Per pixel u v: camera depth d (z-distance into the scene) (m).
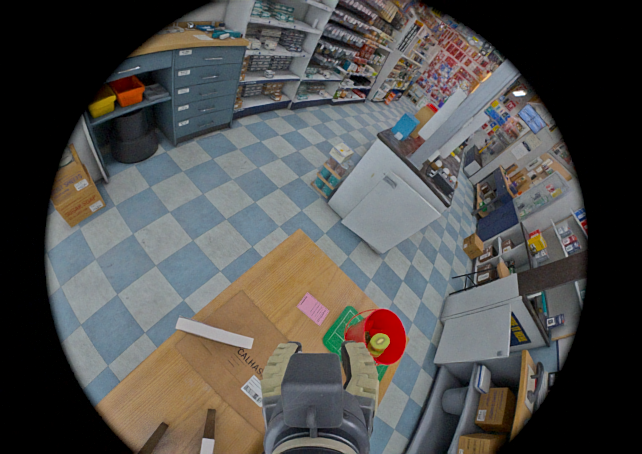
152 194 1.336
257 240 1.554
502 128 4.728
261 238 1.575
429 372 1.681
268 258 0.682
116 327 0.920
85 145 0.901
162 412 0.378
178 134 1.514
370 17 1.870
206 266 1.312
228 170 1.719
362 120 3.391
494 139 4.461
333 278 0.755
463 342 1.516
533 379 0.976
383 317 0.646
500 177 3.658
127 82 1.003
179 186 1.459
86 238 1.003
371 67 3.141
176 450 0.347
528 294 1.300
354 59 2.544
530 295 1.294
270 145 2.082
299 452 0.057
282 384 0.068
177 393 0.415
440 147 1.205
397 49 3.146
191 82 1.211
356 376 0.121
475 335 1.462
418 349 1.742
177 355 0.455
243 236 1.519
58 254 0.868
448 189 1.357
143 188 1.320
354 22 1.784
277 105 2.385
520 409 0.808
